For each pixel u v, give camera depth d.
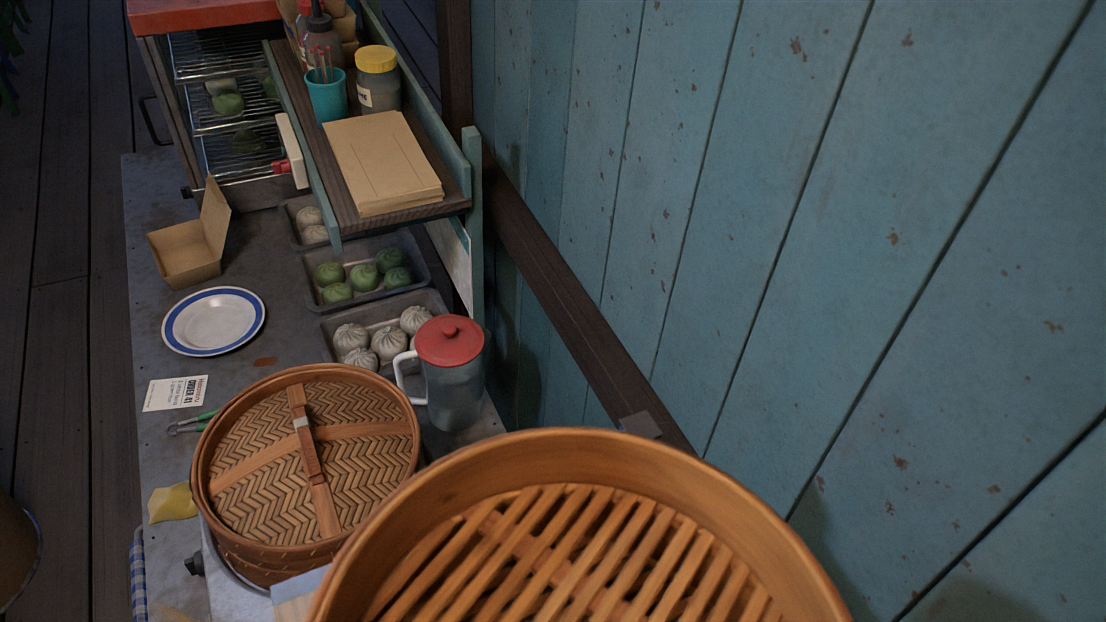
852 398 0.589
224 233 1.508
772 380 0.686
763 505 0.400
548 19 0.936
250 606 0.985
